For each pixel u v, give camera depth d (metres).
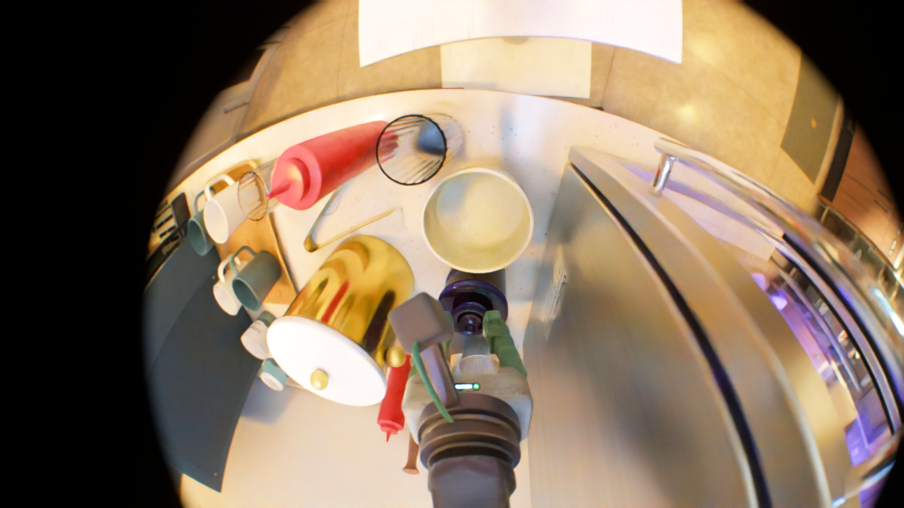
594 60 0.649
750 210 0.298
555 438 0.225
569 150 0.242
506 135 0.243
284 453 0.395
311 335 0.196
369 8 0.105
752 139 0.786
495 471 0.118
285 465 0.377
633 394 0.111
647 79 0.687
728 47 0.421
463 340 0.495
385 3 0.107
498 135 0.242
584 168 0.195
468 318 0.330
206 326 0.228
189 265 0.160
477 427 0.132
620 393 0.123
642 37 0.184
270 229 0.251
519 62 0.657
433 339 0.117
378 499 0.413
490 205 0.295
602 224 0.157
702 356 0.073
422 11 0.141
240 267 0.269
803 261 0.244
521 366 0.213
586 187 0.189
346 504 0.380
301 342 0.203
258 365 0.413
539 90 0.757
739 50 0.405
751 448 0.050
